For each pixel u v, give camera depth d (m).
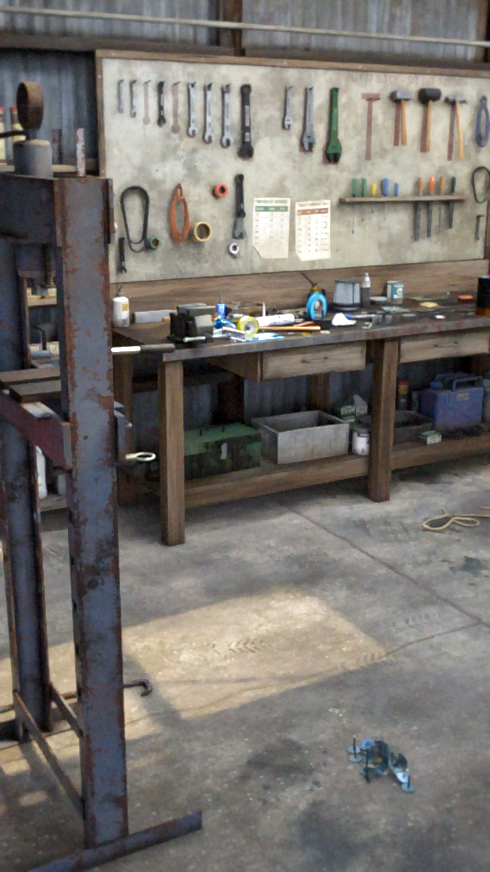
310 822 2.502
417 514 4.611
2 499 2.610
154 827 2.400
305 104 4.720
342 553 4.164
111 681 2.232
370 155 4.981
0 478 2.597
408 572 3.981
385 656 3.333
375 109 4.923
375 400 4.643
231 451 4.490
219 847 2.411
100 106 4.219
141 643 3.401
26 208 2.030
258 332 4.334
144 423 4.944
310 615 3.612
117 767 2.304
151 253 4.527
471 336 4.779
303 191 4.841
